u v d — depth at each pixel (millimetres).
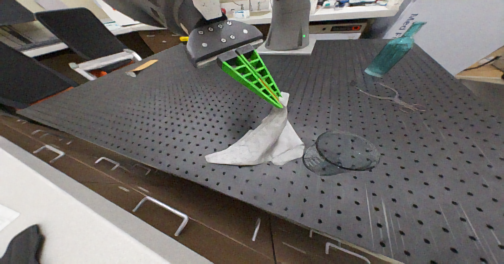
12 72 905
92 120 414
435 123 281
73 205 158
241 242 252
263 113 358
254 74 176
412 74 418
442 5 689
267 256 234
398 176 216
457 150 236
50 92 1063
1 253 132
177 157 285
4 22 1058
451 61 877
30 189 179
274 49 658
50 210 157
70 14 1032
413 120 292
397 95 351
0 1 1025
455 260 150
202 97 445
